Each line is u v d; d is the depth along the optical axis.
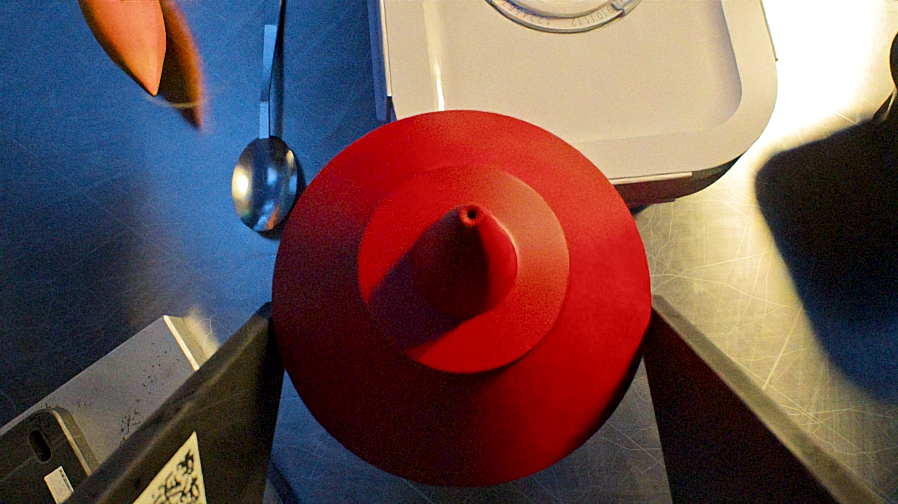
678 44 0.232
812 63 0.325
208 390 0.086
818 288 0.296
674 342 0.102
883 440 0.279
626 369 0.107
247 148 0.310
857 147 0.313
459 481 0.104
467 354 0.085
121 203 0.311
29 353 0.294
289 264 0.111
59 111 0.324
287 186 0.307
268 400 0.112
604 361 0.103
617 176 0.217
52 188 0.314
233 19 0.335
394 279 0.088
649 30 0.233
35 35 0.335
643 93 0.227
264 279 0.301
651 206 0.307
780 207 0.306
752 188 0.309
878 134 0.306
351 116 0.321
